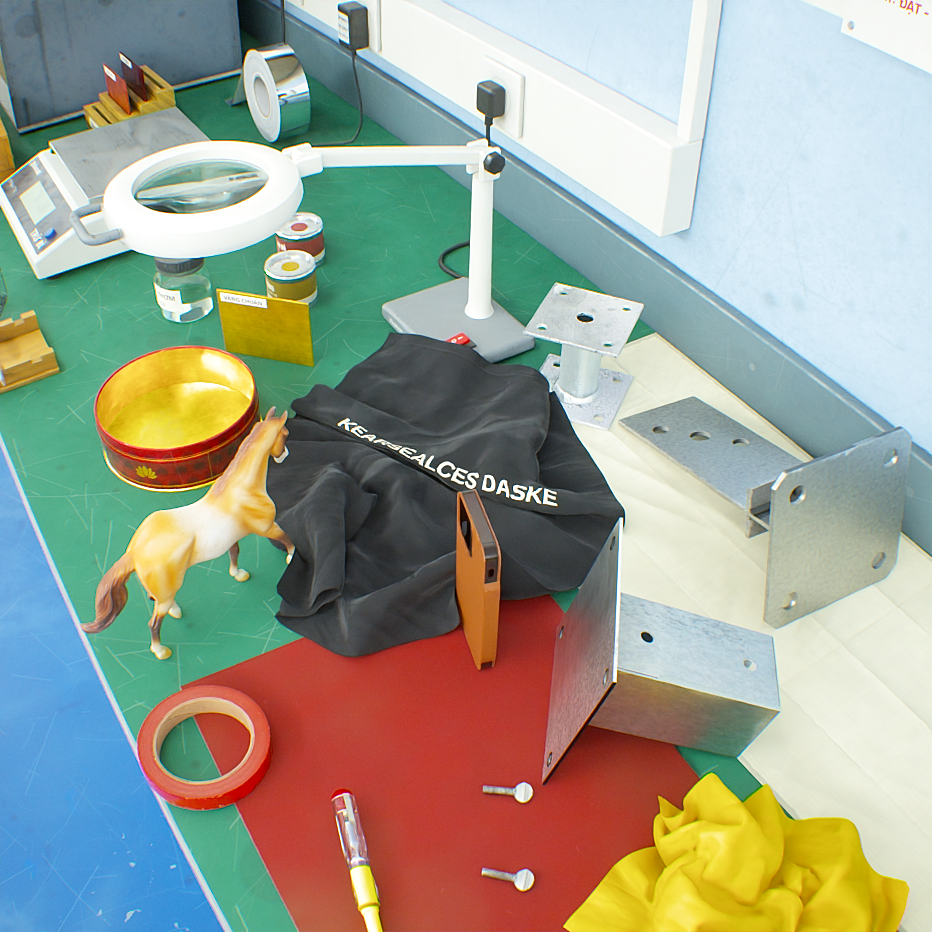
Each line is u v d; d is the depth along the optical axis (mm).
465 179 1489
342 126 1658
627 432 1103
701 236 1132
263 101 1607
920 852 740
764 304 1085
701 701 760
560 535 973
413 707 845
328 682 862
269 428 875
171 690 854
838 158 922
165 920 1537
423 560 961
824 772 798
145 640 893
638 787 789
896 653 886
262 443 867
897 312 930
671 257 1190
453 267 1339
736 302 1123
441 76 1382
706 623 801
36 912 1530
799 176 973
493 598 802
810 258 1002
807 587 901
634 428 1089
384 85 1593
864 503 890
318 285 1306
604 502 1005
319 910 711
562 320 1079
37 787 1704
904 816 764
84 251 1310
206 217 872
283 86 1513
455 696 853
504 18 1289
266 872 735
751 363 1109
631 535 993
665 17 1044
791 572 883
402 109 1572
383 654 884
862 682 863
